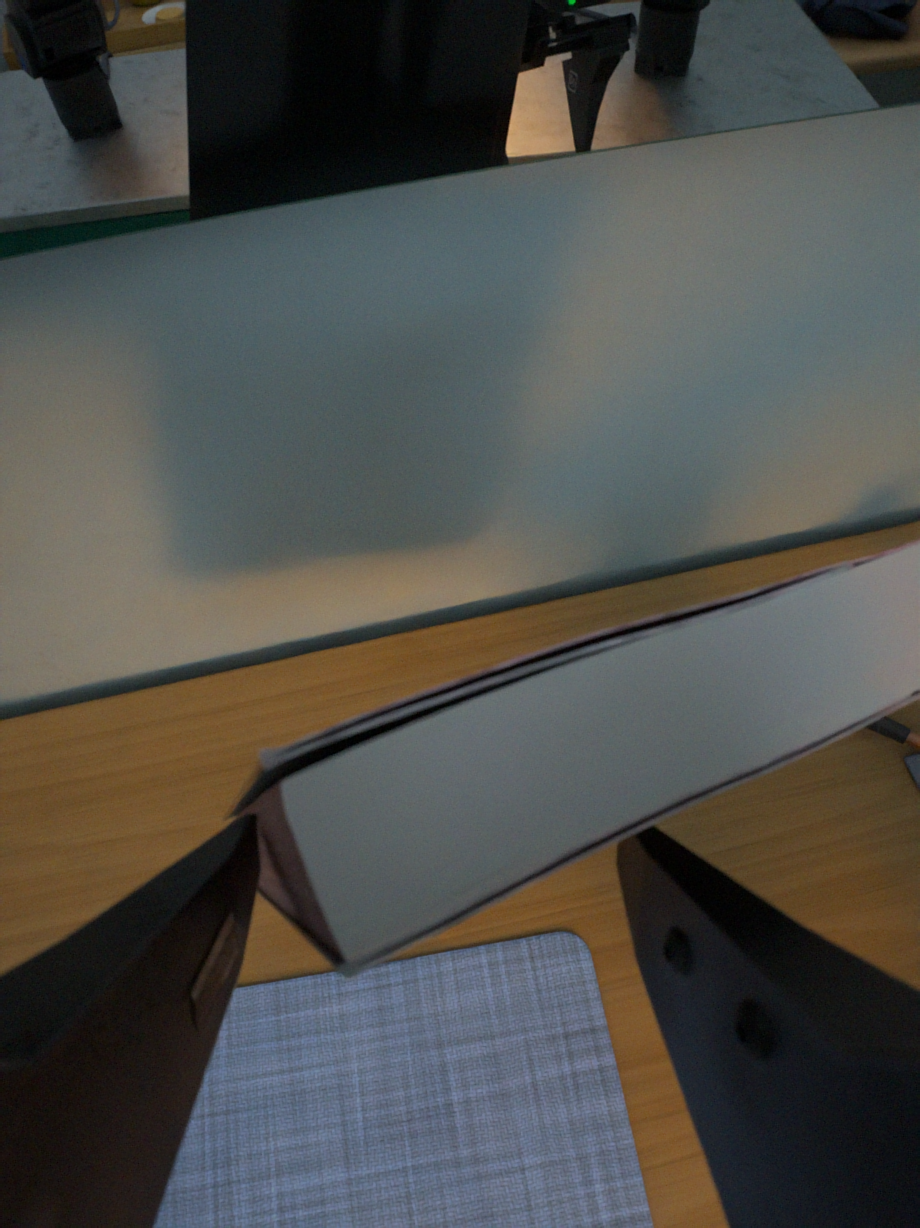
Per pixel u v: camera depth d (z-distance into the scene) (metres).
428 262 0.287
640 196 0.283
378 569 0.441
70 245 0.219
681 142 0.269
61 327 0.276
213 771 0.434
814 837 0.399
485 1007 0.365
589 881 0.394
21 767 0.441
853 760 0.419
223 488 0.362
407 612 0.486
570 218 0.285
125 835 0.417
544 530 0.445
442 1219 0.323
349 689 0.456
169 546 0.387
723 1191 0.088
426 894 0.081
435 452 0.373
